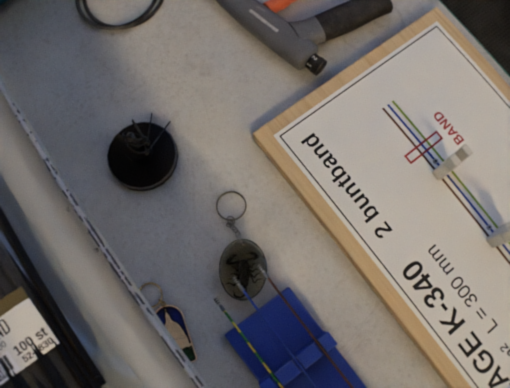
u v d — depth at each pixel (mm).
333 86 538
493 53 1560
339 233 501
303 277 505
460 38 555
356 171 516
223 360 486
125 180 519
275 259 509
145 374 236
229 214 520
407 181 514
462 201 509
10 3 580
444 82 541
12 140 263
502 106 535
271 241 514
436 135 526
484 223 504
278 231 516
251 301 462
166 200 523
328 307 498
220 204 522
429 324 479
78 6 569
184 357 232
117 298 244
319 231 516
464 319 480
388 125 528
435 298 485
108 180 528
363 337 491
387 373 483
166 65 559
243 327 486
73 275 247
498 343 475
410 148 522
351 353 488
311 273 506
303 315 489
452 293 487
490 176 515
